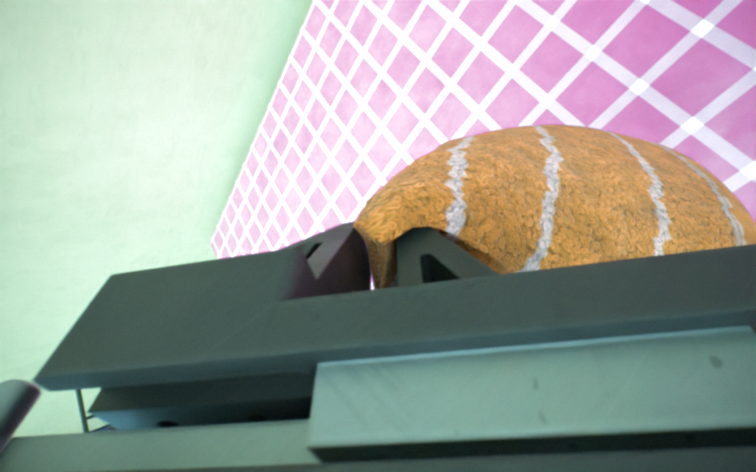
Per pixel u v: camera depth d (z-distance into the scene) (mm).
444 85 462
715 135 295
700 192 126
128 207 864
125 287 51
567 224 98
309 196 678
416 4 481
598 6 342
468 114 443
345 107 591
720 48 289
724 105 290
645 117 325
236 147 887
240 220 876
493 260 116
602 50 343
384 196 86
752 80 278
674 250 106
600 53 344
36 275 885
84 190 766
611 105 342
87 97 624
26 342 1073
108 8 540
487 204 90
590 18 348
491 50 417
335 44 595
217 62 692
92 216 830
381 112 539
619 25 332
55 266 894
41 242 815
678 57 306
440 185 88
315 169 659
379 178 553
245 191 847
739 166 287
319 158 648
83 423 1154
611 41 338
